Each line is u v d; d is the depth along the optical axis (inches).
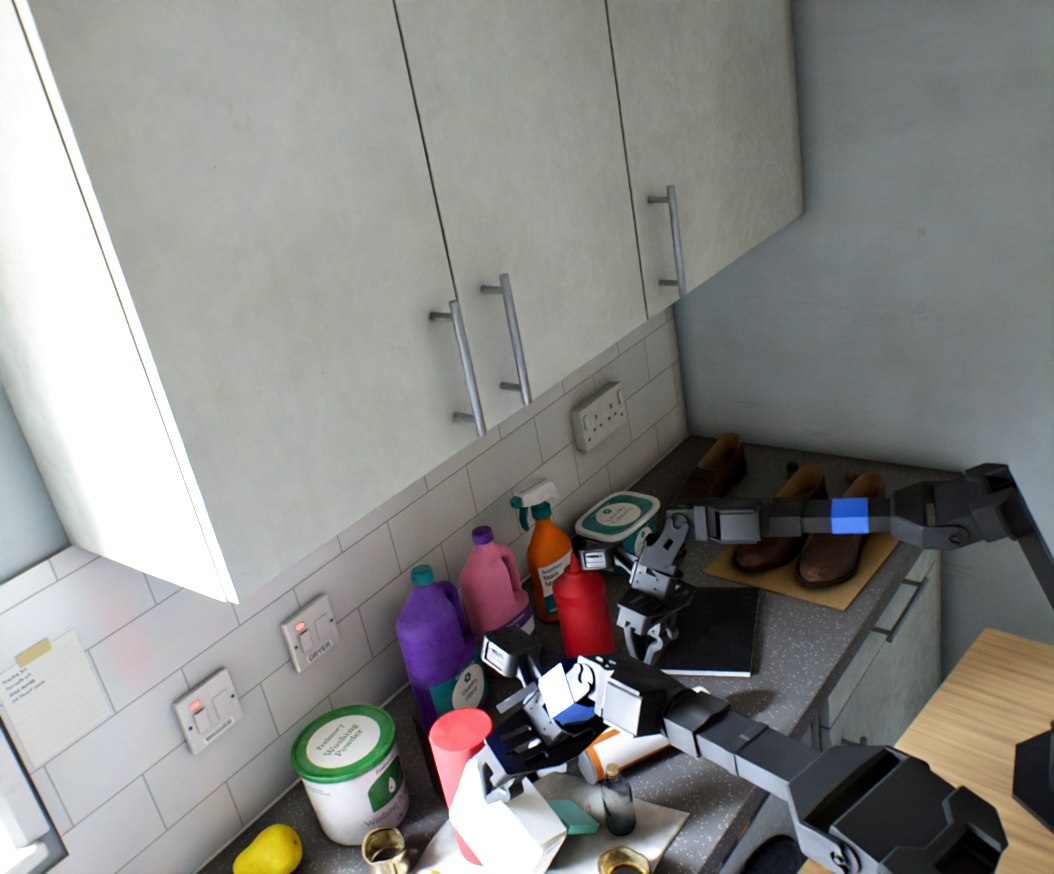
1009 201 68.00
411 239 44.61
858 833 26.28
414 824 55.71
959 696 54.79
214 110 36.14
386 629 64.92
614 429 81.24
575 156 53.22
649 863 50.41
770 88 69.65
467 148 46.67
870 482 74.67
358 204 41.96
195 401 37.05
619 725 33.50
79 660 48.47
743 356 85.96
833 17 69.67
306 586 59.15
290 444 40.77
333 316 41.67
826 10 69.75
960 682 55.73
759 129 69.15
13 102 33.52
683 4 59.58
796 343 82.37
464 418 47.79
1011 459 75.70
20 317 40.28
